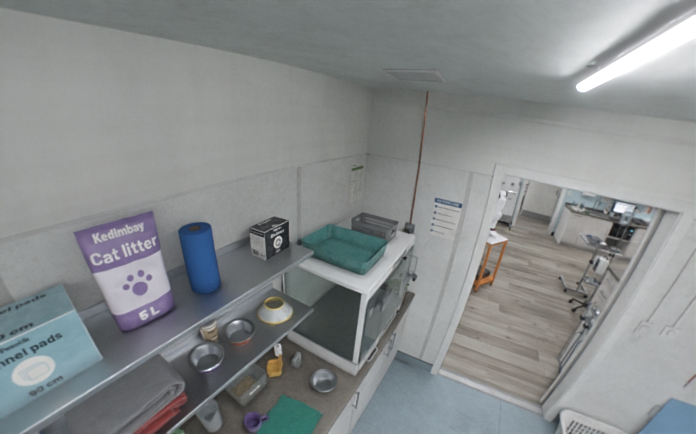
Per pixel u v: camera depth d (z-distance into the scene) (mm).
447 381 2243
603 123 1154
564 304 3324
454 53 716
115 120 598
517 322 3002
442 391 2142
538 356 2468
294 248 1161
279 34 662
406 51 768
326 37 686
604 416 1542
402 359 2496
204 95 810
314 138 1424
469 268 1846
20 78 409
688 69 444
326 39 705
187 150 818
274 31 636
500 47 592
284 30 629
